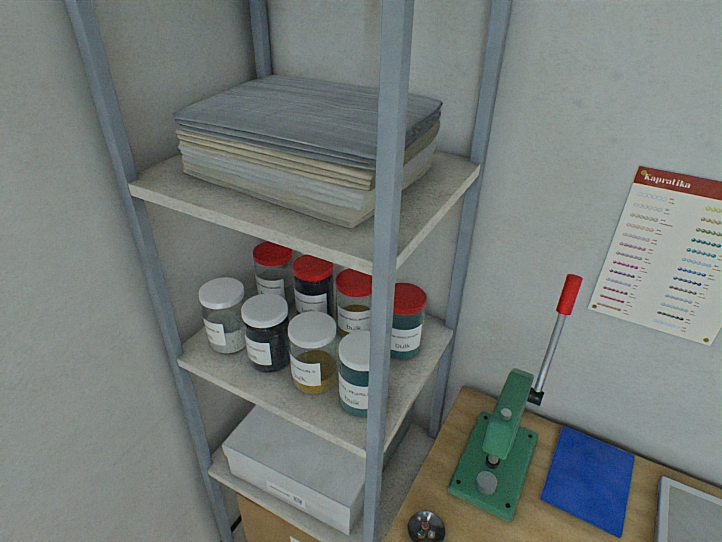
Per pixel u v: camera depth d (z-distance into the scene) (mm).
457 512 964
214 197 775
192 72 915
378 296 658
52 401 857
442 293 1138
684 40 698
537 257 976
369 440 839
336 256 661
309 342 887
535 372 1122
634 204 836
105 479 1023
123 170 796
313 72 1013
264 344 960
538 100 831
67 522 966
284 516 1180
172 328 1003
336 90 862
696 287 855
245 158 740
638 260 880
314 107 789
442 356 1185
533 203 925
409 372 1019
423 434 1369
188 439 1235
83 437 940
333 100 815
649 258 869
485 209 979
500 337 1121
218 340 1028
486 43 825
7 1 627
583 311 987
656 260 865
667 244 843
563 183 879
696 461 1033
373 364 734
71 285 824
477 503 964
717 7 663
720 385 925
